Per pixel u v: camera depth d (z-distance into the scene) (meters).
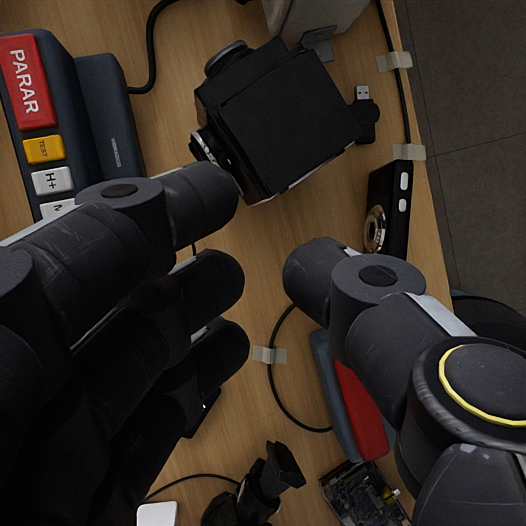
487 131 1.298
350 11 0.333
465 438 0.065
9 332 0.057
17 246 0.070
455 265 1.329
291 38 0.358
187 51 0.364
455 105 1.275
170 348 0.107
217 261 0.125
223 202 0.109
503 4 1.263
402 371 0.084
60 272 0.070
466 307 1.070
